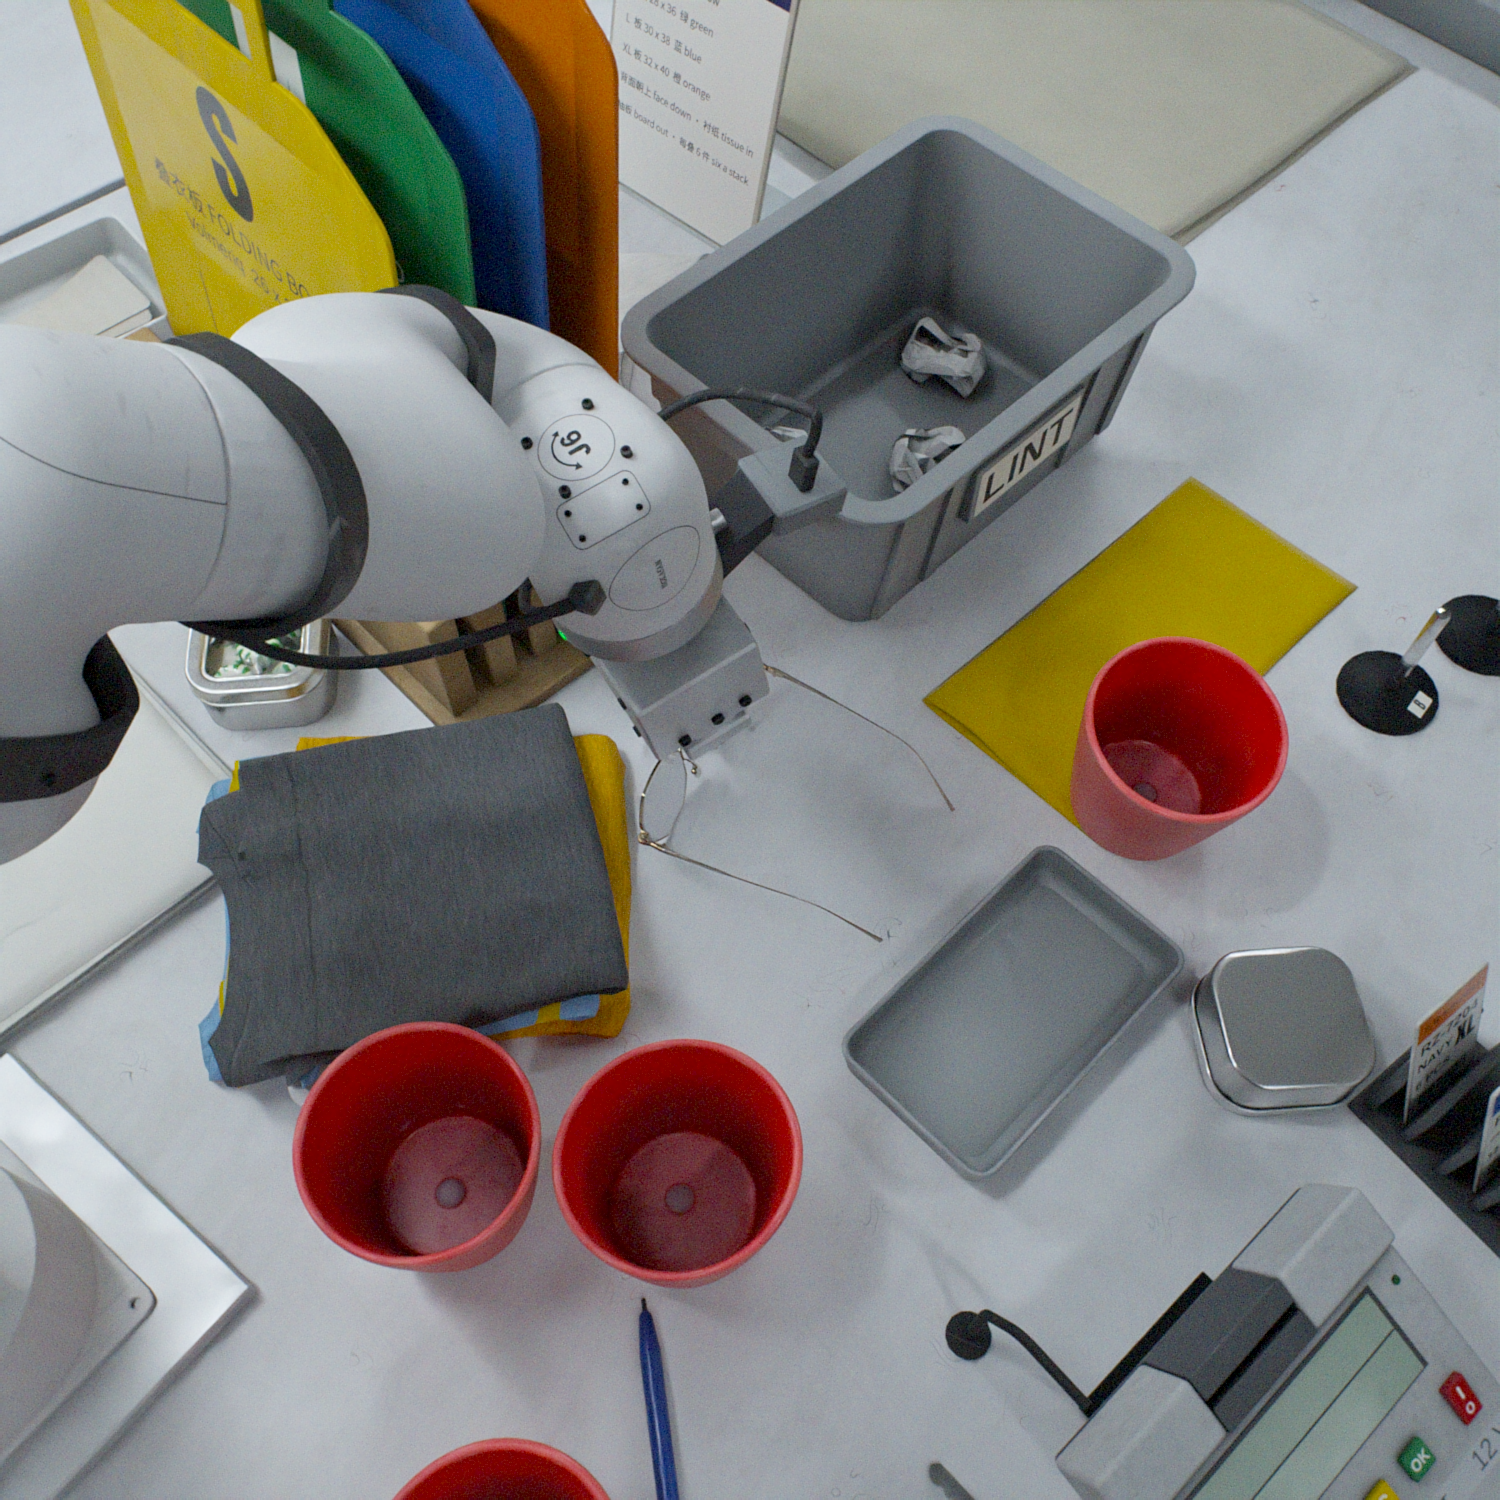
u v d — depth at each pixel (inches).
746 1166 28.38
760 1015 30.29
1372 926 31.50
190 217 30.00
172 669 34.56
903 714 34.15
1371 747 33.84
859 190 35.97
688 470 21.34
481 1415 26.35
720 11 38.00
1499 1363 27.01
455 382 18.90
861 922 31.40
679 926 31.31
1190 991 30.68
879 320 39.89
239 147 26.39
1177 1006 30.51
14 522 13.98
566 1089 29.44
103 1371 26.24
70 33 47.10
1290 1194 28.54
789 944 31.12
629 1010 29.93
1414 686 34.37
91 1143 28.32
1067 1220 28.23
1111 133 44.88
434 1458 25.99
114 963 30.73
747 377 37.04
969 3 48.26
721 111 39.63
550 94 24.71
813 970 30.82
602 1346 26.96
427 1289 27.45
